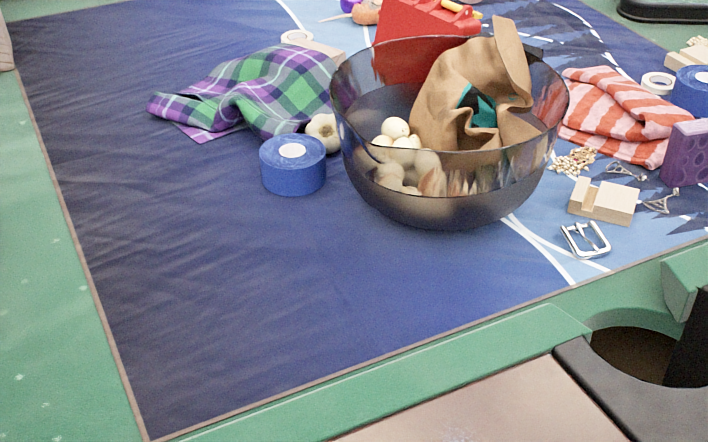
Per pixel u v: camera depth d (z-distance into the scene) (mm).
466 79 864
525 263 809
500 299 769
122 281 792
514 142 815
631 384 631
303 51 1069
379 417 613
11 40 1209
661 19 1239
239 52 1174
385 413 615
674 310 744
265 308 761
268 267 807
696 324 739
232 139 992
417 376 642
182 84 1100
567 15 1266
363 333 735
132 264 812
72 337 735
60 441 647
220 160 956
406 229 853
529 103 830
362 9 1218
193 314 756
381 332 736
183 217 871
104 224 862
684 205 882
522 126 811
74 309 764
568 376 641
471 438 595
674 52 1125
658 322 765
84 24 1251
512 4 1300
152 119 1029
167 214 875
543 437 595
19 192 910
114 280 793
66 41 1205
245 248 830
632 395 623
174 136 998
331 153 966
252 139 991
